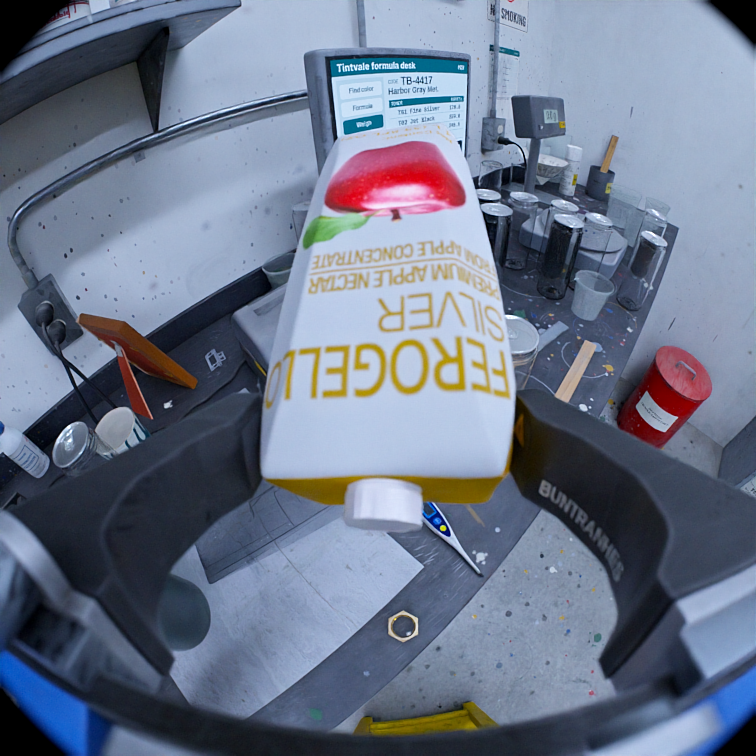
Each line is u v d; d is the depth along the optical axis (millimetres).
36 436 458
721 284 1018
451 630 1002
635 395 1355
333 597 351
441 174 126
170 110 394
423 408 85
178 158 458
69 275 415
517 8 695
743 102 537
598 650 873
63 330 391
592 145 1124
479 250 114
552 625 969
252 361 532
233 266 668
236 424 87
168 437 76
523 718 756
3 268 310
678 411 1134
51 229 352
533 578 1097
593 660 852
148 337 585
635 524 55
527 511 410
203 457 79
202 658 290
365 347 94
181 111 408
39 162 280
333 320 99
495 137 956
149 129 389
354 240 114
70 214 367
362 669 297
